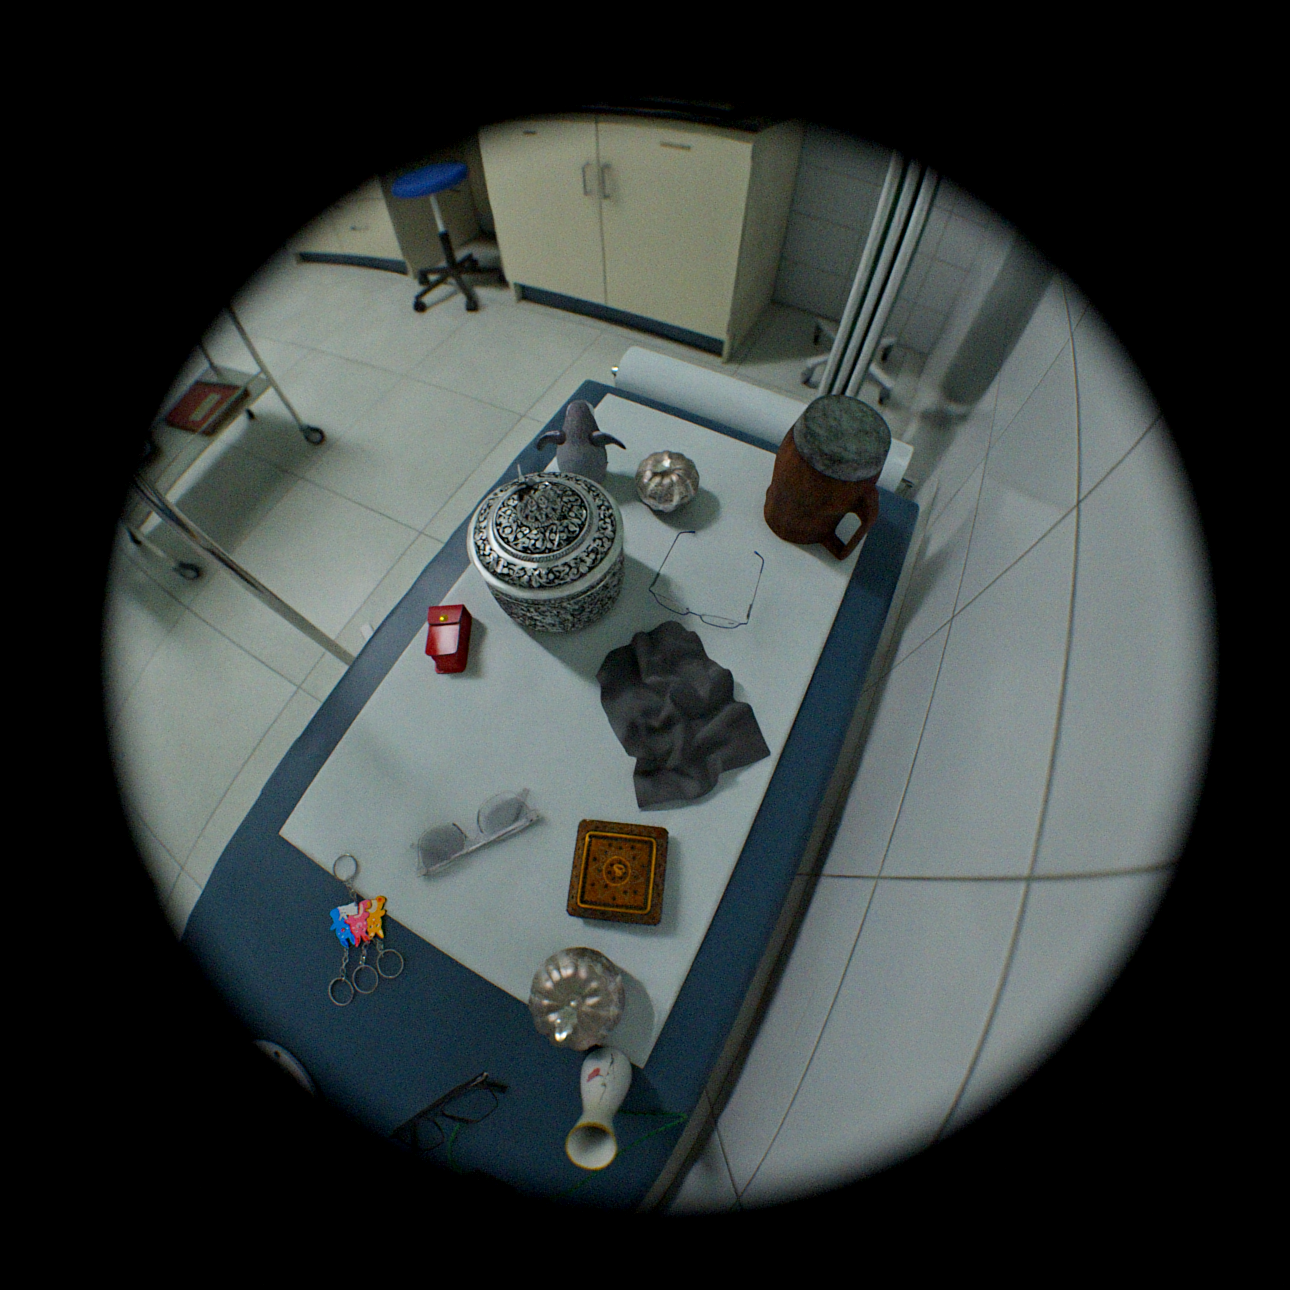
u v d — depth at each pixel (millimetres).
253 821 525
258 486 1612
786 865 528
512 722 577
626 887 471
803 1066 370
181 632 1374
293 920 481
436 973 470
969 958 256
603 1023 408
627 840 488
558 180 1473
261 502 1581
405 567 1479
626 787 550
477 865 513
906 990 298
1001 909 251
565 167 1421
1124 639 244
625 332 1964
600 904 463
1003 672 371
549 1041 449
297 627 820
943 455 921
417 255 2086
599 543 526
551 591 516
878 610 658
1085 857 209
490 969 473
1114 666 245
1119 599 261
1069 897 206
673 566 670
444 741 566
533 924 492
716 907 503
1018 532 446
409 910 492
